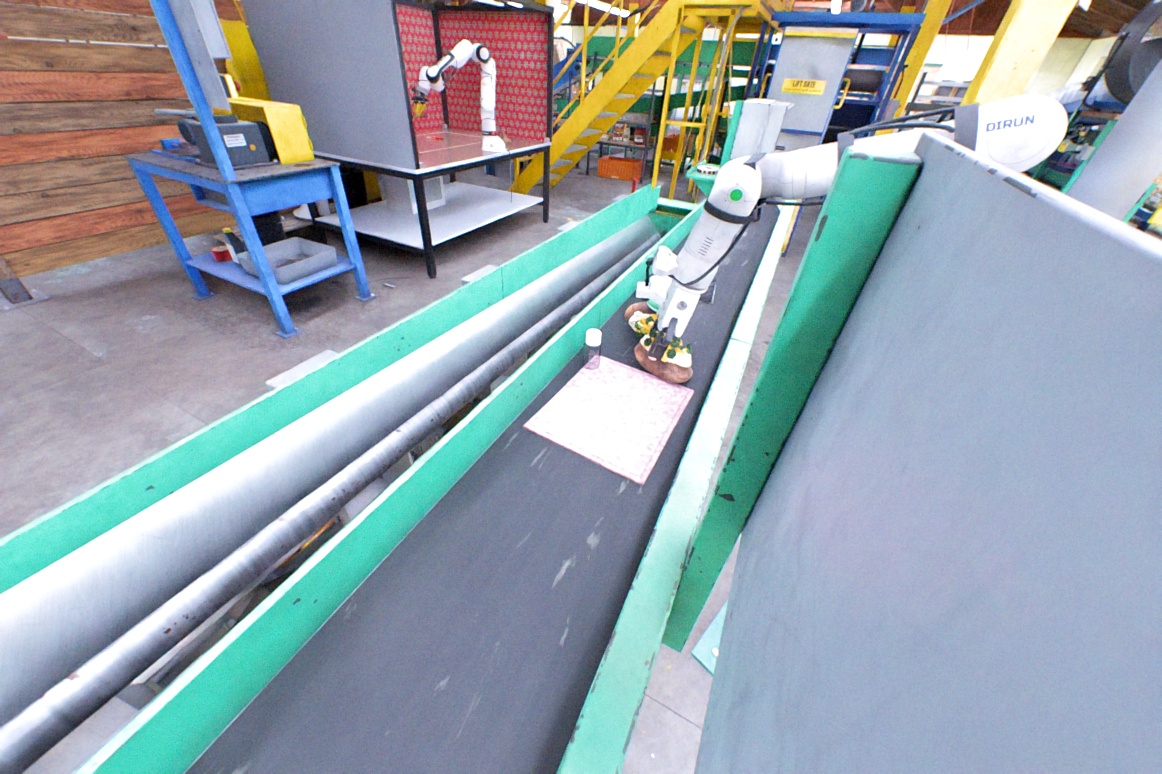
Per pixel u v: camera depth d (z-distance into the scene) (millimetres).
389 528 542
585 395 828
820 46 3083
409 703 427
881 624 109
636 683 384
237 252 2528
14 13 2265
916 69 4621
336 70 2602
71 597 477
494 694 436
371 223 3437
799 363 292
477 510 612
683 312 763
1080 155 3580
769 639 199
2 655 434
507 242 3912
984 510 86
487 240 3926
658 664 1190
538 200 4298
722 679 268
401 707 424
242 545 593
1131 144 138
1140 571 54
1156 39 3386
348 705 423
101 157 2704
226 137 2067
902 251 200
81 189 2670
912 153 230
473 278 1078
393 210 3756
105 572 501
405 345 873
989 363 101
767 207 2078
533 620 495
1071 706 56
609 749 346
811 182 595
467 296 1009
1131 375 64
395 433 804
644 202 2004
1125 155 140
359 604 500
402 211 3730
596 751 344
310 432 707
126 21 2623
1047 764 57
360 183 4002
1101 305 74
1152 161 137
